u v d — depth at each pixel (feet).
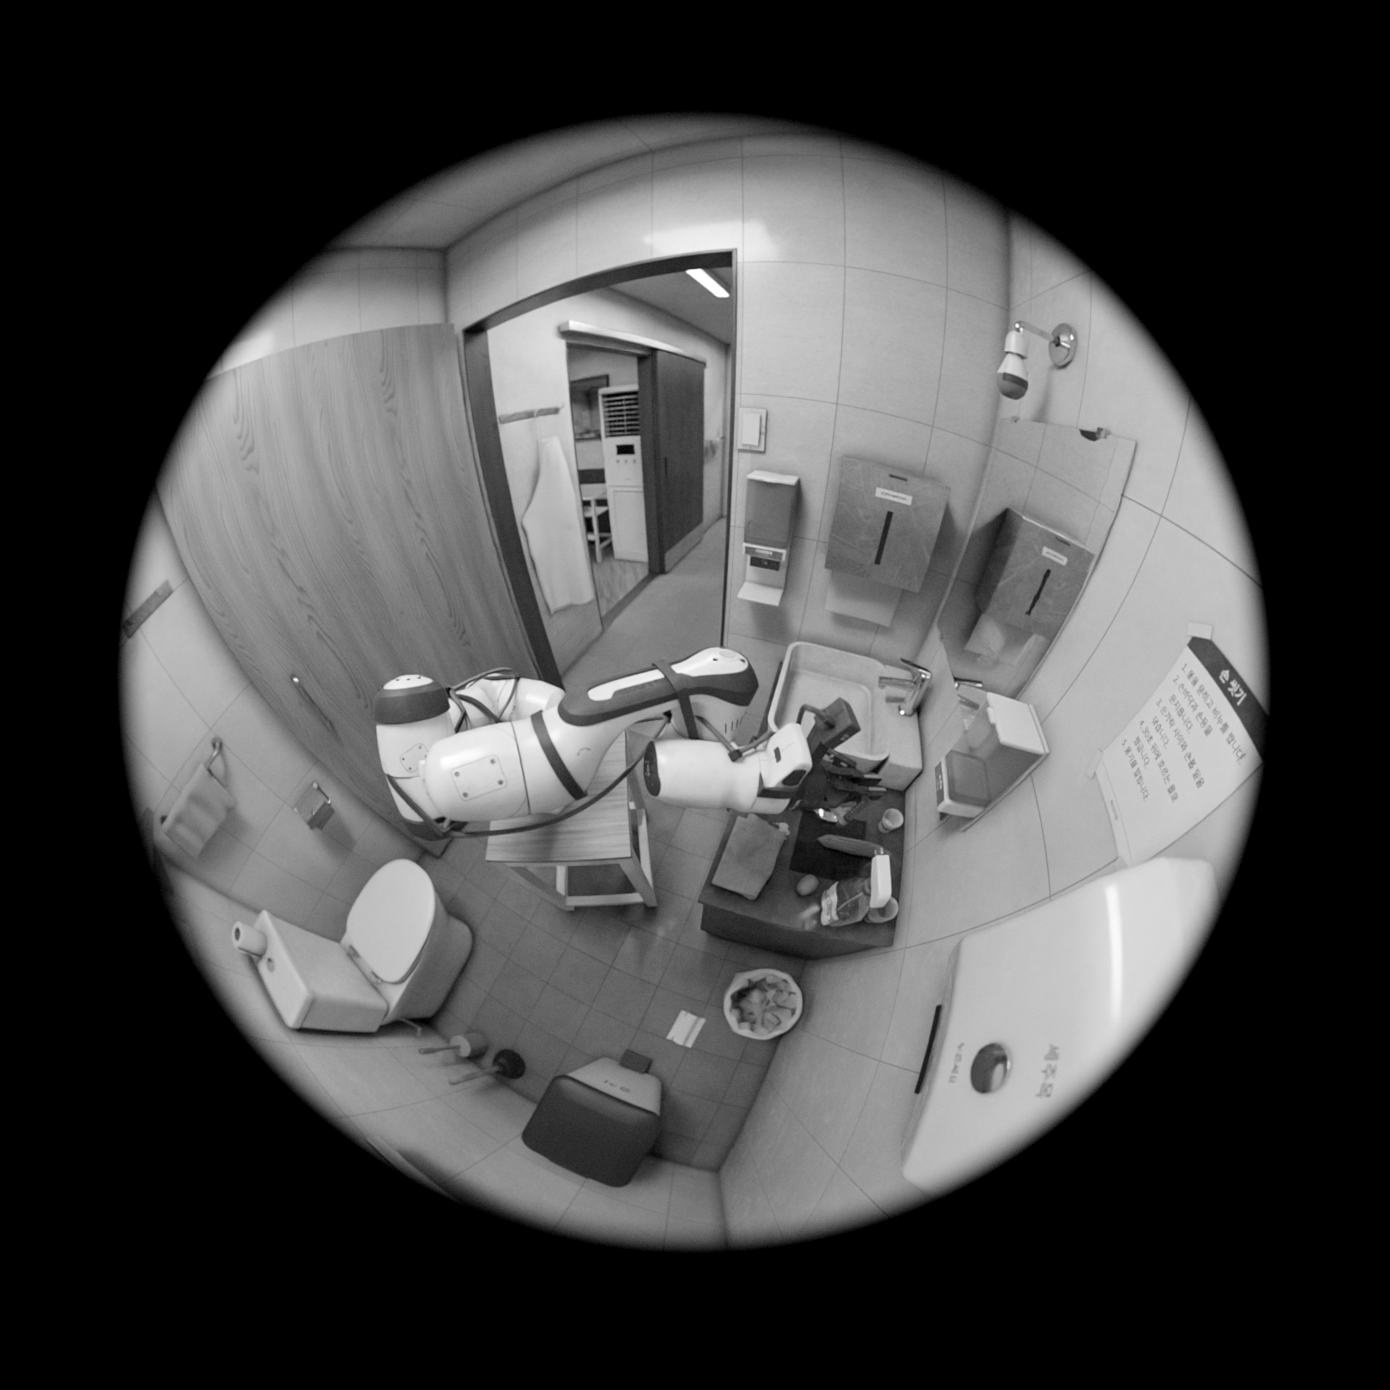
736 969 3.493
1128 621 0.643
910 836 2.349
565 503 5.393
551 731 1.138
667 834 4.952
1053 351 0.651
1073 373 0.608
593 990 3.223
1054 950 0.350
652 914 4.059
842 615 3.464
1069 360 0.584
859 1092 1.001
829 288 1.433
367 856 3.251
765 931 2.468
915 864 2.077
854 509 2.424
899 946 1.731
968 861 1.451
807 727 3.291
